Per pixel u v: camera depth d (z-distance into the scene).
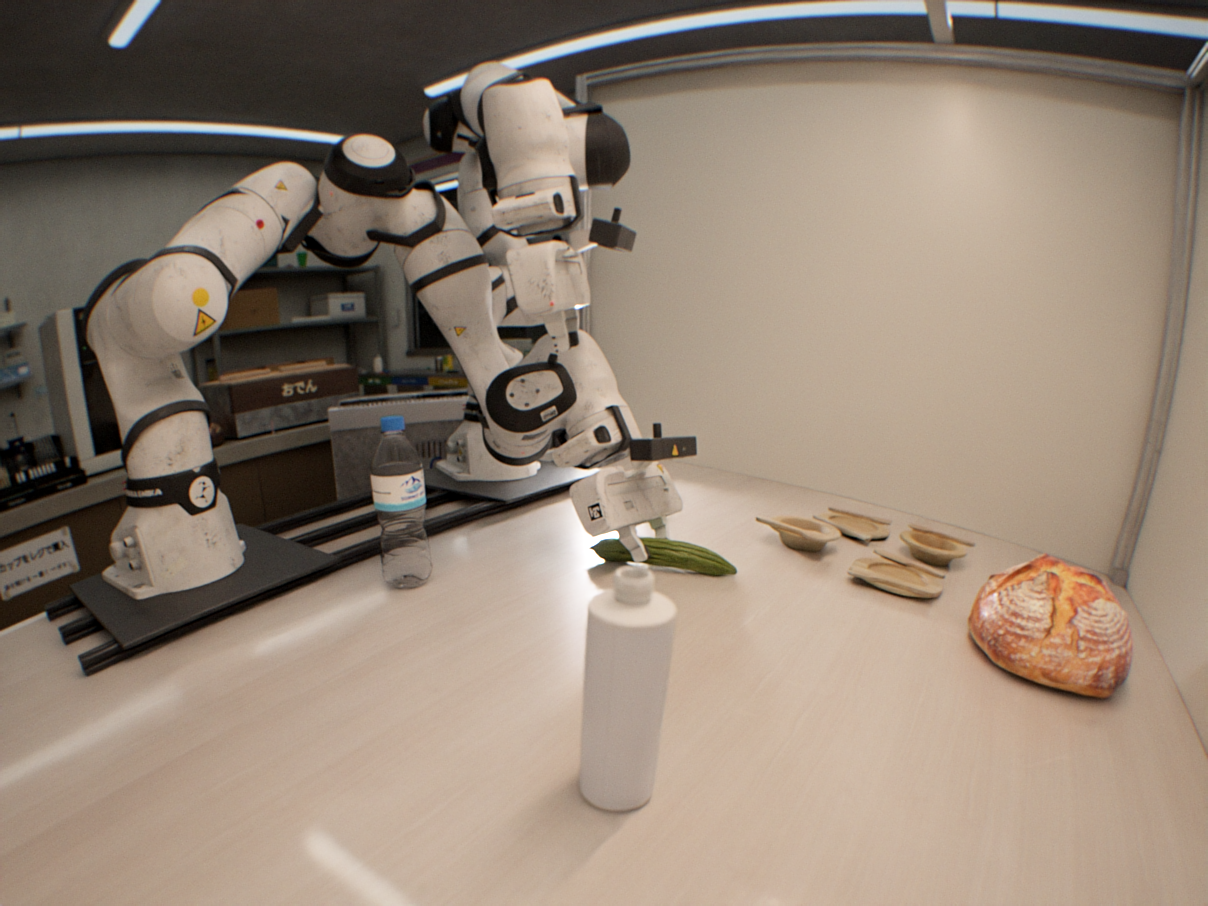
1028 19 1.024
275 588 0.716
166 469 0.614
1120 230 0.609
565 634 0.627
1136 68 0.425
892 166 0.817
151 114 2.108
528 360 0.725
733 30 1.736
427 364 4.198
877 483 1.127
